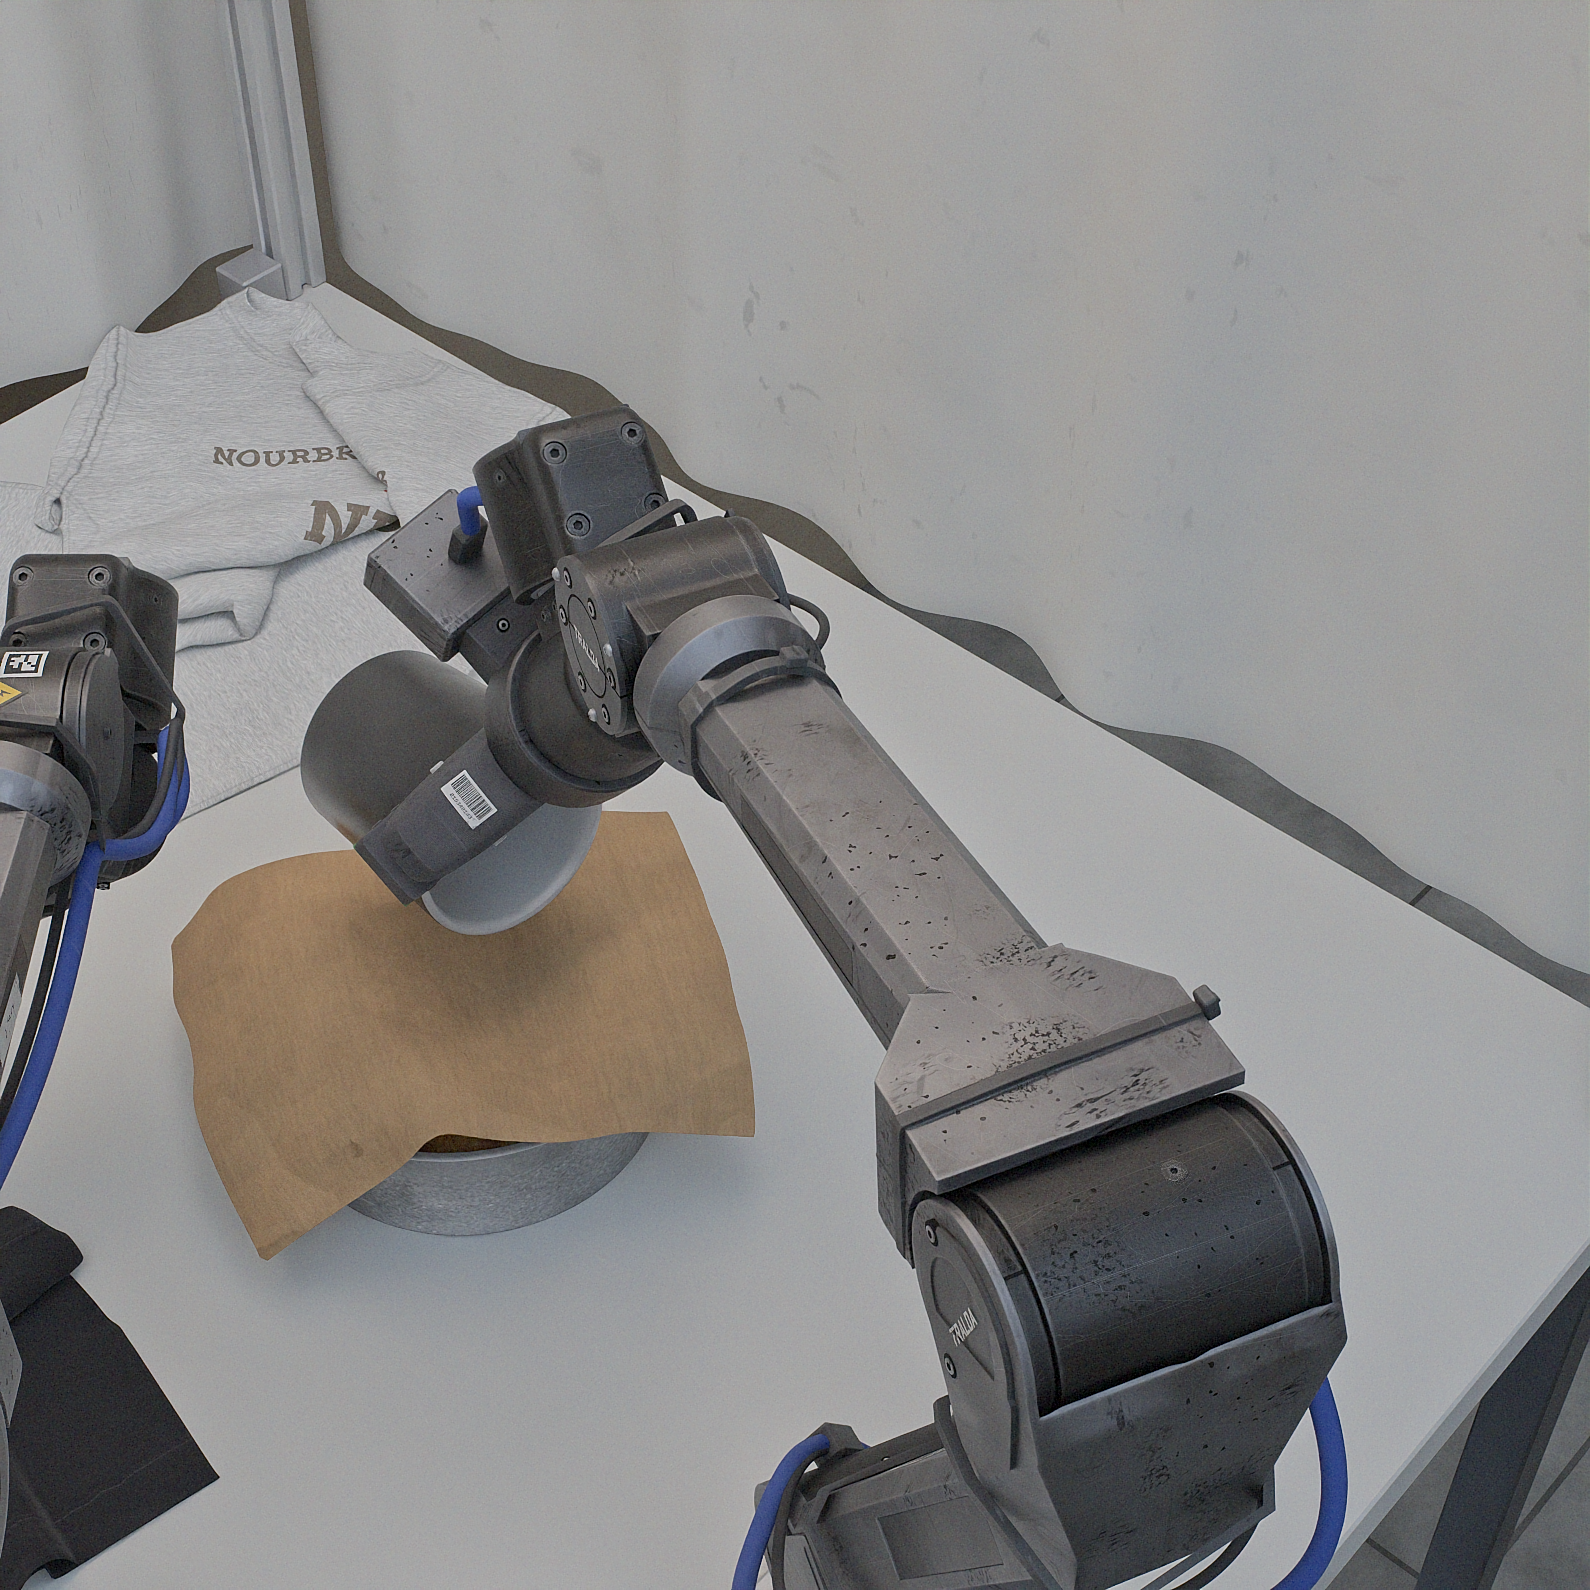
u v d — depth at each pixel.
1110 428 1.223
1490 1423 1.354
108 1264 1.096
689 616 0.755
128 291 1.547
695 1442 1.039
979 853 1.268
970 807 1.290
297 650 1.363
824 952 0.687
